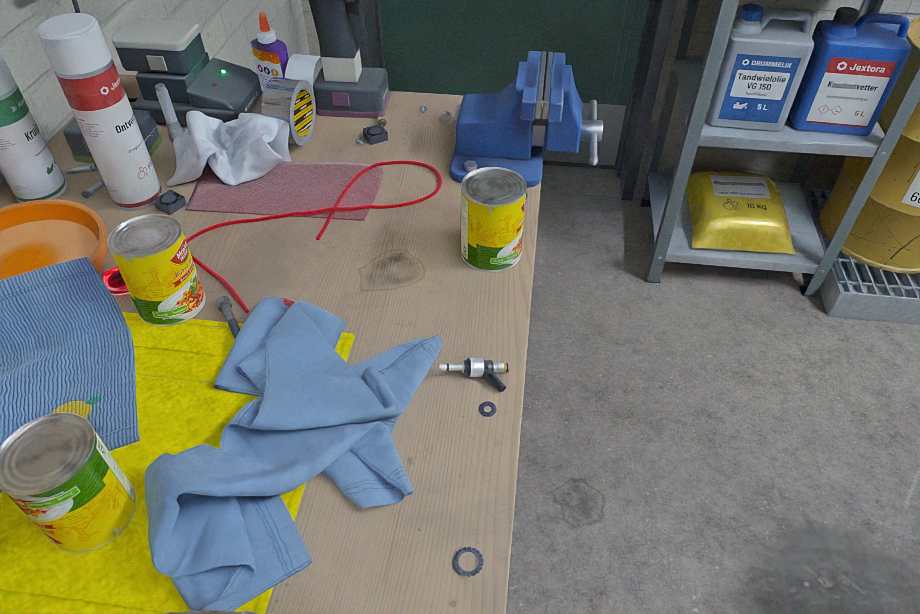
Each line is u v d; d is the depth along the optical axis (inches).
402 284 32.50
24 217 34.83
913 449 67.02
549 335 77.59
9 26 37.61
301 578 22.79
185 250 29.38
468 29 87.25
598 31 85.24
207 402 27.70
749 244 79.33
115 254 28.06
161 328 30.52
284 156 38.99
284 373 27.62
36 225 34.82
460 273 33.00
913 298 75.83
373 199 37.02
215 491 22.33
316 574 22.88
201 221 35.86
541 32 86.28
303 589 22.54
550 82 35.93
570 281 83.67
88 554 23.32
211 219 35.97
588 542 60.62
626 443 67.67
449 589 22.51
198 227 35.52
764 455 66.64
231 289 32.04
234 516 23.54
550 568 59.02
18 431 22.09
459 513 24.37
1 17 37.01
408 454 26.06
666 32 77.74
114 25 46.69
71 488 21.15
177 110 41.35
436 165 39.27
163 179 38.46
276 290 32.26
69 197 37.35
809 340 76.86
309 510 24.48
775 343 76.58
